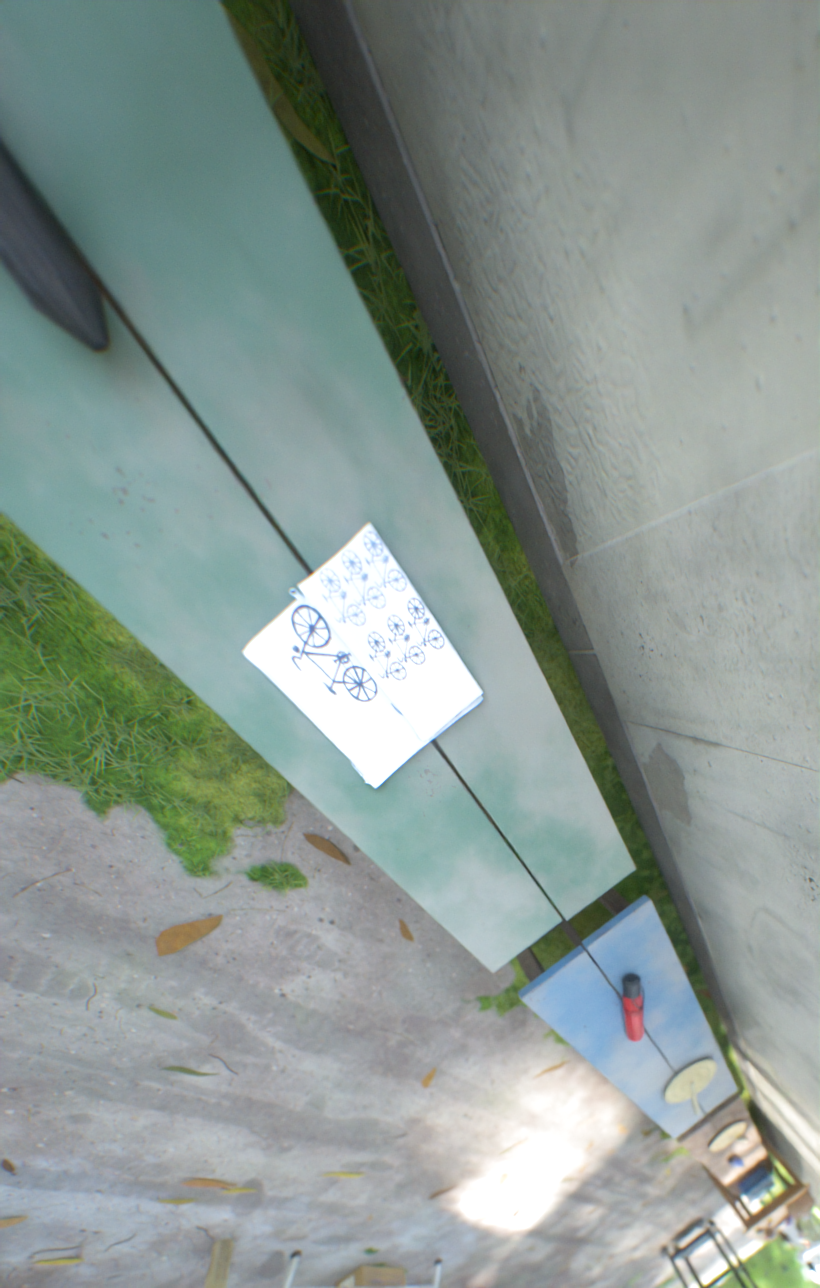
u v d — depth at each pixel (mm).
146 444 312
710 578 457
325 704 454
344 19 360
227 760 749
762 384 298
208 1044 1056
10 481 294
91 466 306
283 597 397
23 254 232
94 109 233
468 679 495
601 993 989
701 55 216
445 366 585
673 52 223
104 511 321
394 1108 1514
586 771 652
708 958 1604
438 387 602
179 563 355
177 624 376
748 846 798
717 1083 1626
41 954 788
